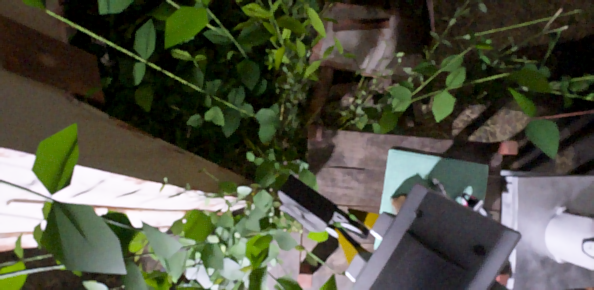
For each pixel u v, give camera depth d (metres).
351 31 0.967
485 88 1.152
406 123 0.994
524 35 1.180
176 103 0.663
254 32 0.336
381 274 0.126
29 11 0.215
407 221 0.137
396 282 0.112
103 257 0.086
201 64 0.448
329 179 0.572
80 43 0.452
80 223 0.080
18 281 0.208
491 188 0.568
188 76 0.415
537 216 0.519
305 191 0.185
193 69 0.413
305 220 0.228
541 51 1.169
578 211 0.510
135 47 0.275
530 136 0.454
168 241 0.134
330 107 1.144
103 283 1.071
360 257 0.164
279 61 0.456
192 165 0.529
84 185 0.279
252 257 0.281
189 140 0.822
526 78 0.175
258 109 1.144
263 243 0.185
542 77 0.168
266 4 0.680
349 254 0.176
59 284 1.067
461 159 0.575
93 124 0.276
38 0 0.152
